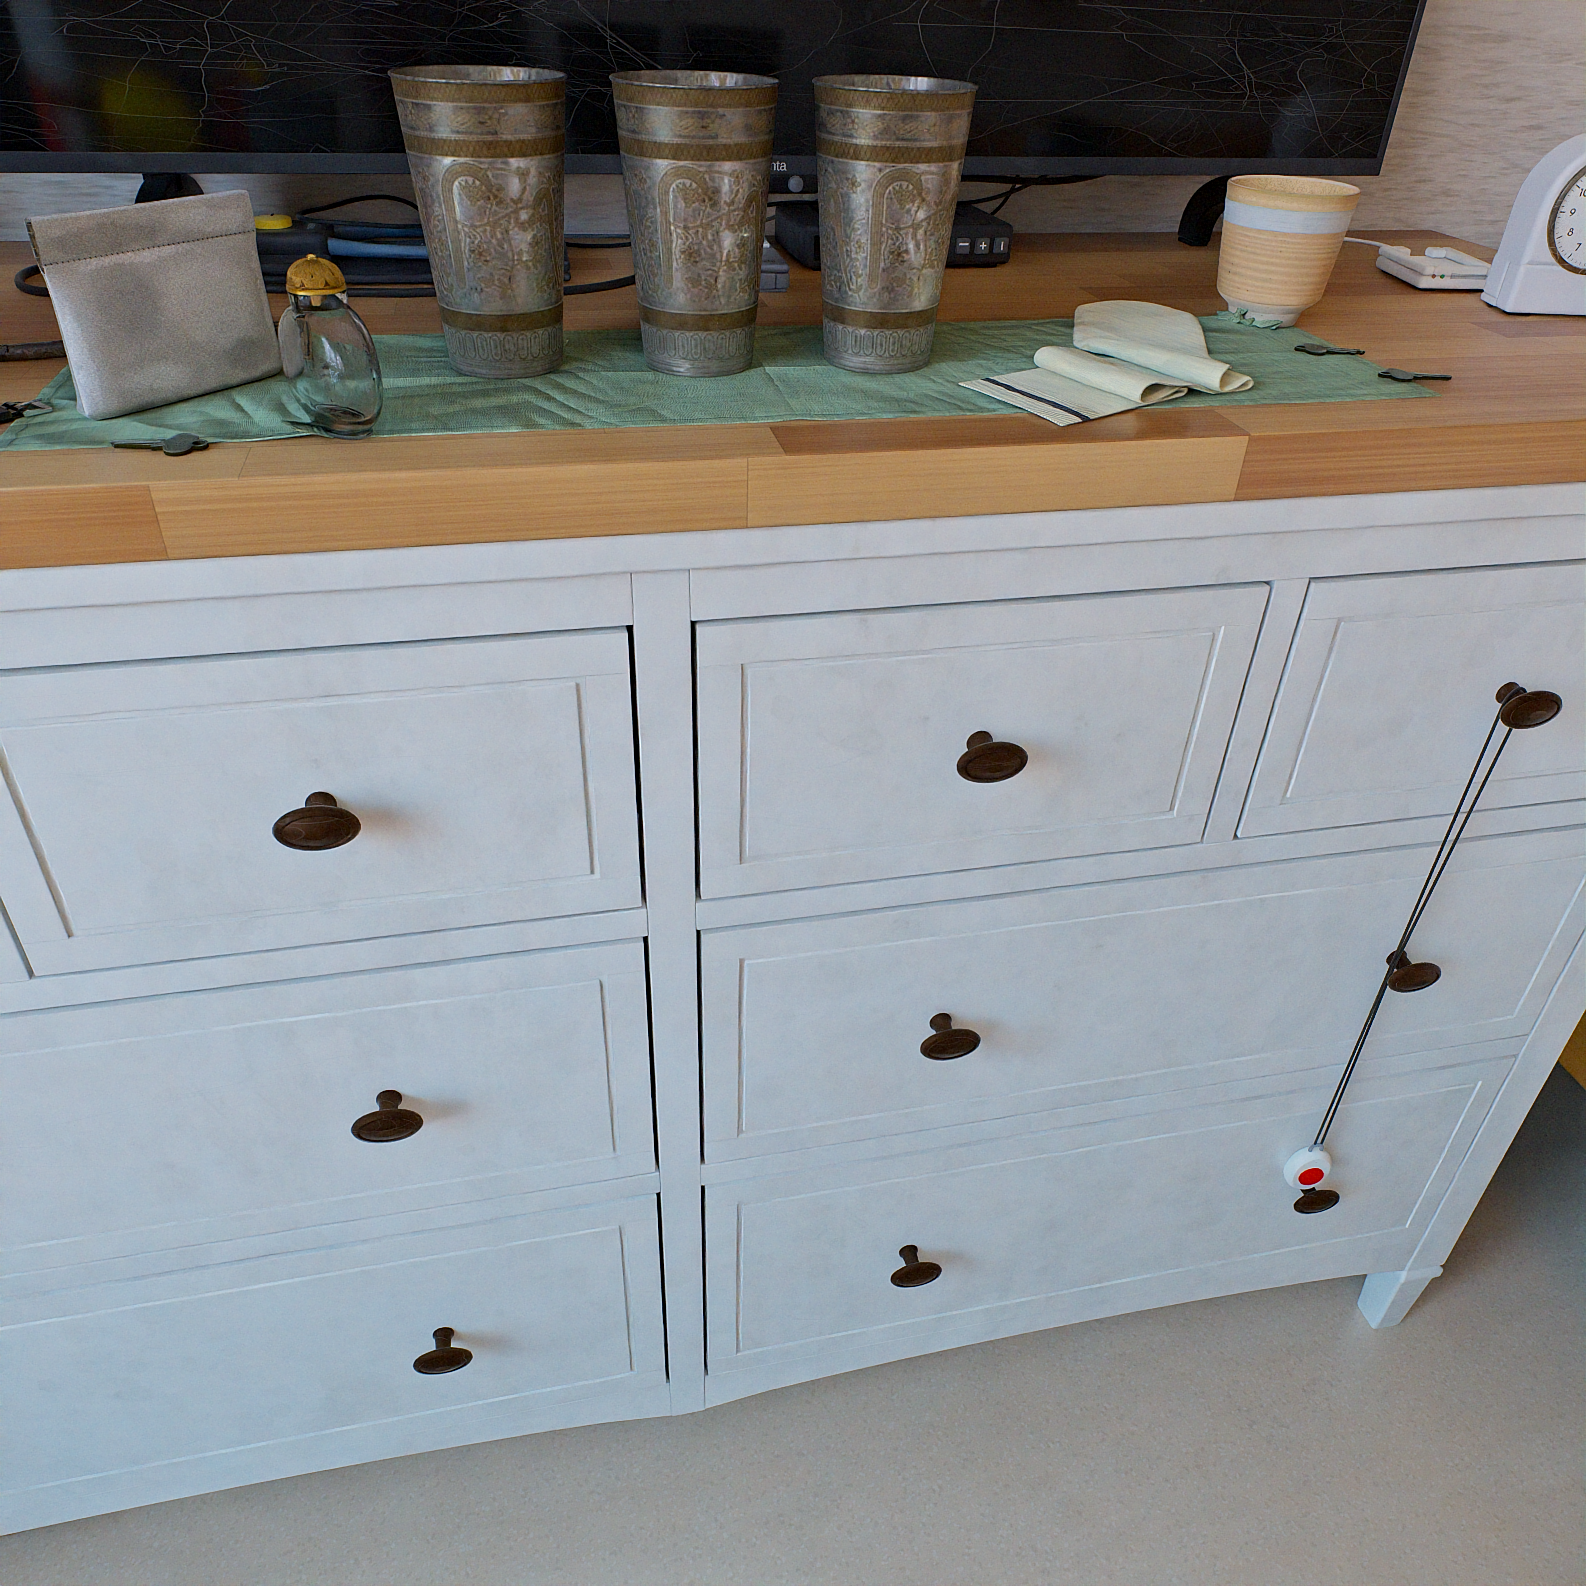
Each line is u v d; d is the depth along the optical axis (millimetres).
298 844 636
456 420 617
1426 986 918
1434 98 1116
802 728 696
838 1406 1209
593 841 711
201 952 692
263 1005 723
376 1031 754
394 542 576
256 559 570
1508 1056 1048
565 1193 879
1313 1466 1175
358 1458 1013
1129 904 835
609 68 835
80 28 762
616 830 707
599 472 578
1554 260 865
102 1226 797
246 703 616
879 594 658
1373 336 825
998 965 842
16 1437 899
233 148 814
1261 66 926
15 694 586
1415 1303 1323
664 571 624
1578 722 831
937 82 682
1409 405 695
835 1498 1137
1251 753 782
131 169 808
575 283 880
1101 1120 970
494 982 752
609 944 757
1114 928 846
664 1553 1093
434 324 774
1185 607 705
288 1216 829
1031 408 657
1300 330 828
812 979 811
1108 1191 1027
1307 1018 952
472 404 639
